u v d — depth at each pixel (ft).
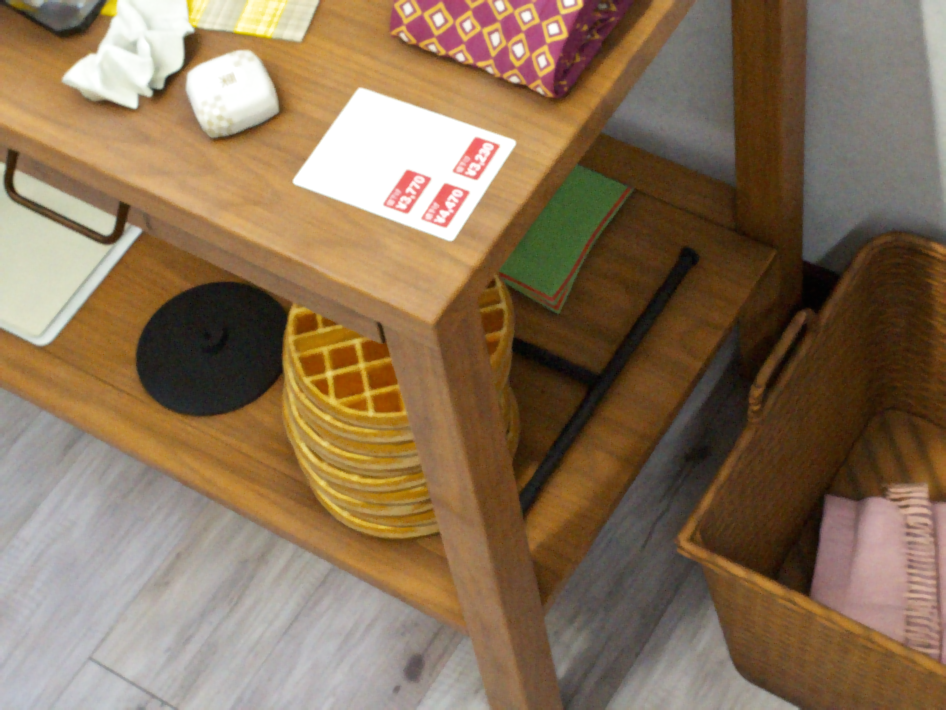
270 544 6.300
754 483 5.532
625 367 5.573
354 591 6.171
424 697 5.943
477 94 3.969
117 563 6.326
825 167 5.866
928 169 5.607
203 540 6.337
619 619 6.012
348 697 5.972
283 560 6.262
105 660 6.137
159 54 4.083
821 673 5.416
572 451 5.440
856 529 5.926
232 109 3.934
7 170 4.327
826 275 6.249
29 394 5.761
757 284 5.701
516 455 5.453
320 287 3.816
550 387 5.565
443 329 3.712
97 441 6.598
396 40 4.077
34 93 4.112
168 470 5.567
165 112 4.040
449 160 3.880
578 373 5.525
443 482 4.489
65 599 6.275
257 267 4.160
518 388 5.575
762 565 5.848
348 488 5.162
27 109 4.089
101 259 5.984
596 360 5.598
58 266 5.987
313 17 4.141
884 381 6.163
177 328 5.800
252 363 5.700
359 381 4.920
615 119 6.284
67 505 6.471
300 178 3.898
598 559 6.135
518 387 5.577
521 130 3.903
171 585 6.259
